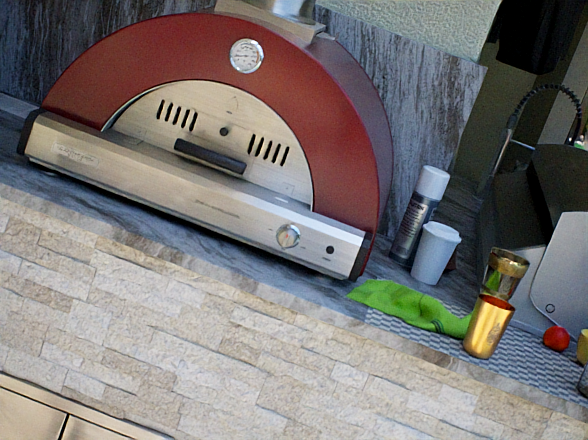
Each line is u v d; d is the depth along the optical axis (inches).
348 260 103.11
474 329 98.37
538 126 245.89
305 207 106.55
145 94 109.02
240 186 105.59
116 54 105.54
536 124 245.87
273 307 99.78
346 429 100.92
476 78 123.23
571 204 112.48
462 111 124.02
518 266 106.74
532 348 107.15
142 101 107.96
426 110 124.46
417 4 123.76
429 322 101.99
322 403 100.84
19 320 102.62
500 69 245.51
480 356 98.63
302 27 108.55
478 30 123.48
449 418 99.79
